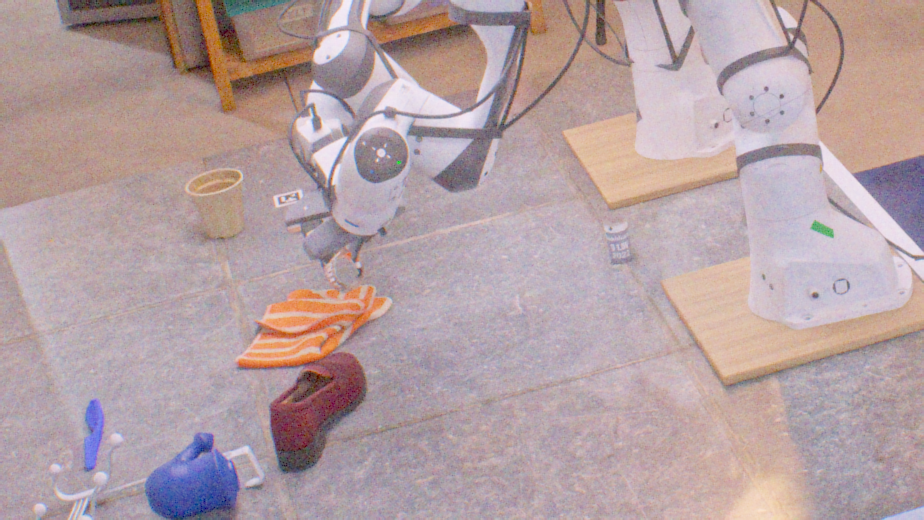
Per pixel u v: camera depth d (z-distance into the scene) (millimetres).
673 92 3731
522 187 3776
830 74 5980
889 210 5179
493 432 3079
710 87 3763
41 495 3074
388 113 3053
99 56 6911
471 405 3153
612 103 4039
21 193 6028
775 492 2852
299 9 6372
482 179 3120
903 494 2807
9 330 3553
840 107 5783
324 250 3193
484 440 3063
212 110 6371
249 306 3519
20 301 3644
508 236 3618
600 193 3698
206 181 3792
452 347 3312
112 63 6837
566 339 3288
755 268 3231
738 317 3247
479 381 3211
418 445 3073
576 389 3154
